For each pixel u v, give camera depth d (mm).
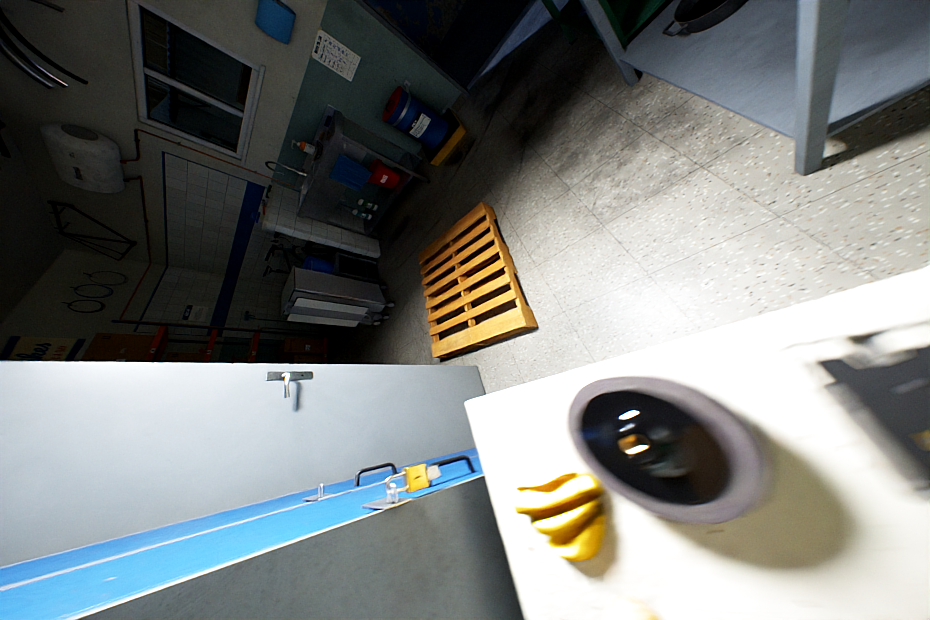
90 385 741
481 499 436
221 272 4121
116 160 2321
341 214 3340
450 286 2108
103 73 1978
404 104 2219
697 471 212
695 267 1010
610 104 1417
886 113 764
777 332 227
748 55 878
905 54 651
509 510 371
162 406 799
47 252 2998
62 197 2723
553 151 1635
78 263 3269
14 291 2694
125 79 2027
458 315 1794
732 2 895
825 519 192
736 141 999
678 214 1086
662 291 1071
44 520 594
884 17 687
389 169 2753
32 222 2673
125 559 353
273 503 617
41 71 1857
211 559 282
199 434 811
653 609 247
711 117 1073
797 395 213
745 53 885
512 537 360
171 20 1821
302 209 2763
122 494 672
